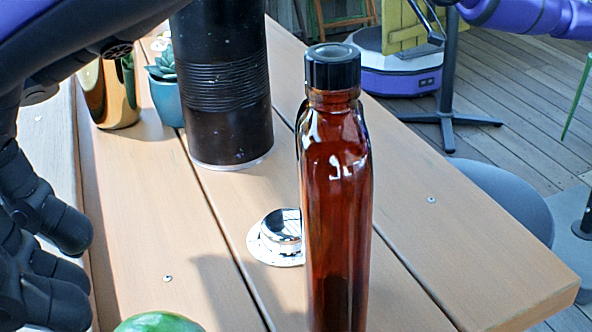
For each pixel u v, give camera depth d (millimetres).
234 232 502
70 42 128
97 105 655
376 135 641
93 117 673
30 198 259
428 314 405
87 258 432
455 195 534
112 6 123
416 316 405
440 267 449
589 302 1570
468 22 981
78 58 249
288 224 473
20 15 115
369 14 3506
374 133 646
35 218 260
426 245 474
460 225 494
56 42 125
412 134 640
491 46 3495
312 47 302
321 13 3387
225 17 502
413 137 634
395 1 2186
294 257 465
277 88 765
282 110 706
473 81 3019
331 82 290
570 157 2304
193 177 583
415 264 454
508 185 901
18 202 255
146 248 486
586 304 1565
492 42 3562
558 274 428
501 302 409
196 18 500
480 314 400
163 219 522
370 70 2757
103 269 462
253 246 479
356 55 291
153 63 876
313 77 294
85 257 421
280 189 557
